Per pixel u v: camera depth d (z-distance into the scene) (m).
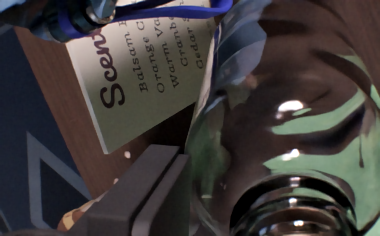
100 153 0.595
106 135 0.353
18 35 0.602
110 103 0.357
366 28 0.397
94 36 0.352
